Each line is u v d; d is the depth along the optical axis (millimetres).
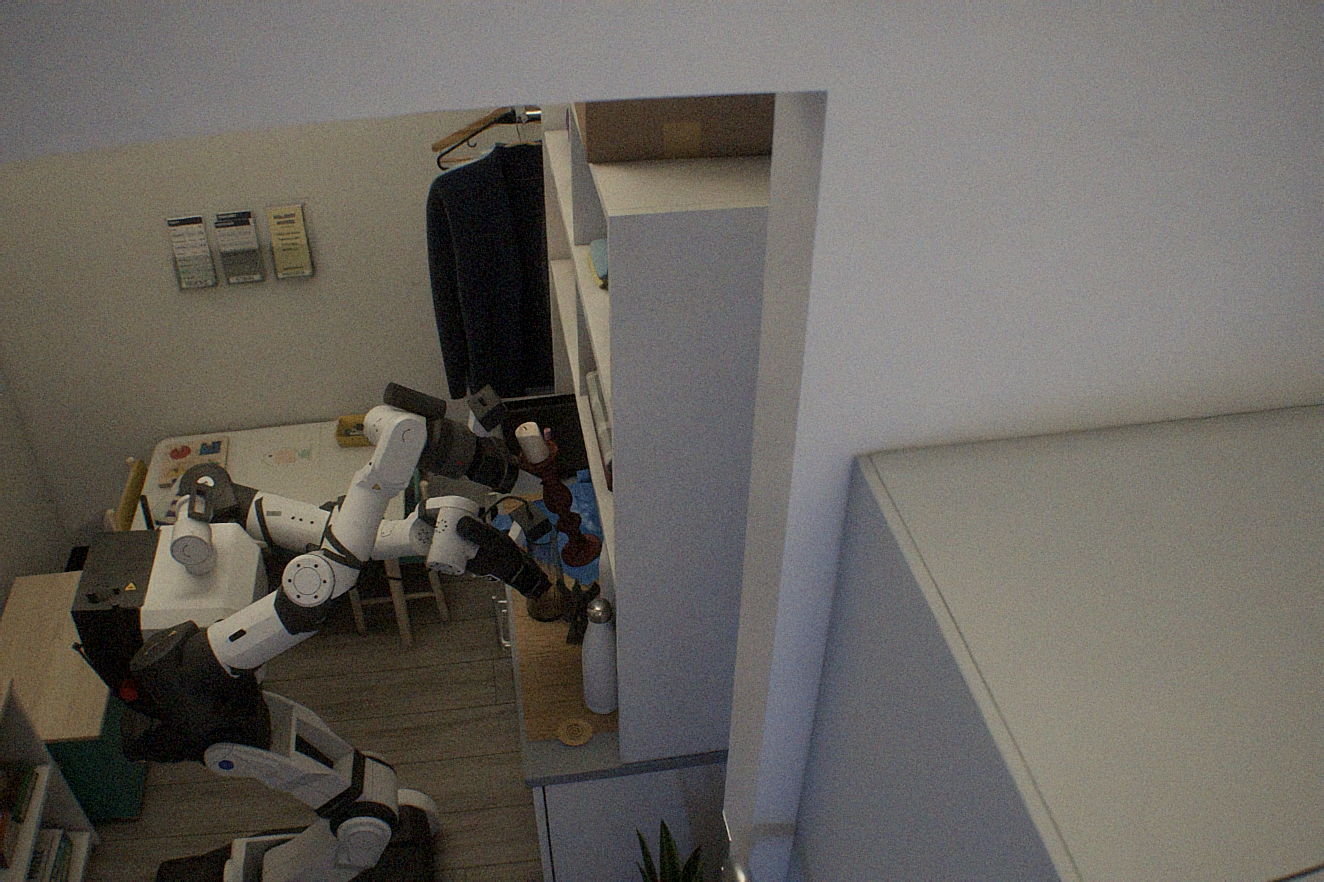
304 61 621
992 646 709
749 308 1381
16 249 2844
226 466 3173
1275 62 724
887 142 719
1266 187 789
